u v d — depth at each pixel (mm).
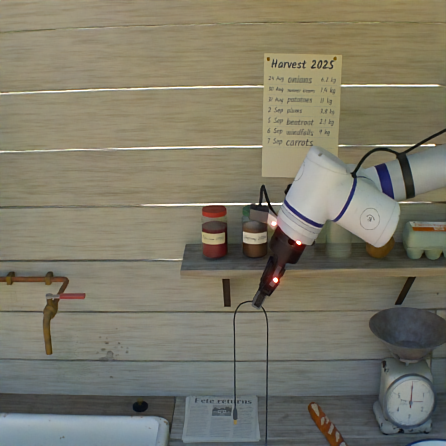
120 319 1965
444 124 1767
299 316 1942
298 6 1697
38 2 1715
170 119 1791
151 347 1987
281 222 1413
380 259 1752
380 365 1978
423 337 1833
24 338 1995
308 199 1374
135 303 1947
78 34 1736
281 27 1713
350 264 1726
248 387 2013
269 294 1449
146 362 2001
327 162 1351
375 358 1973
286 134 1789
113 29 1729
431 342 1799
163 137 1805
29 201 1871
